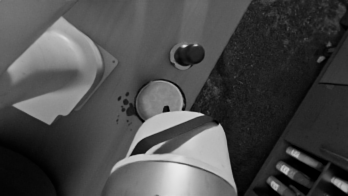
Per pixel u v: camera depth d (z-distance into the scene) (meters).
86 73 0.234
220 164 0.090
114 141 0.343
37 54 0.128
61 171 0.328
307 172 1.603
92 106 0.316
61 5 0.075
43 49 0.138
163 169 0.070
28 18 0.067
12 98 0.115
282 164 1.425
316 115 1.259
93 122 0.323
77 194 0.348
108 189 0.074
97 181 0.353
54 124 0.306
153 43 0.320
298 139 1.294
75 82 0.230
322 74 1.380
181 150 0.092
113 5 0.288
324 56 1.529
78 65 0.222
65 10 0.082
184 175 0.069
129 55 0.313
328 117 1.187
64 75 0.182
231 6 0.345
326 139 1.138
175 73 0.345
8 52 0.072
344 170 1.143
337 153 1.055
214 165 0.086
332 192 1.165
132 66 0.319
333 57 1.366
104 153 0.343
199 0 0.325
